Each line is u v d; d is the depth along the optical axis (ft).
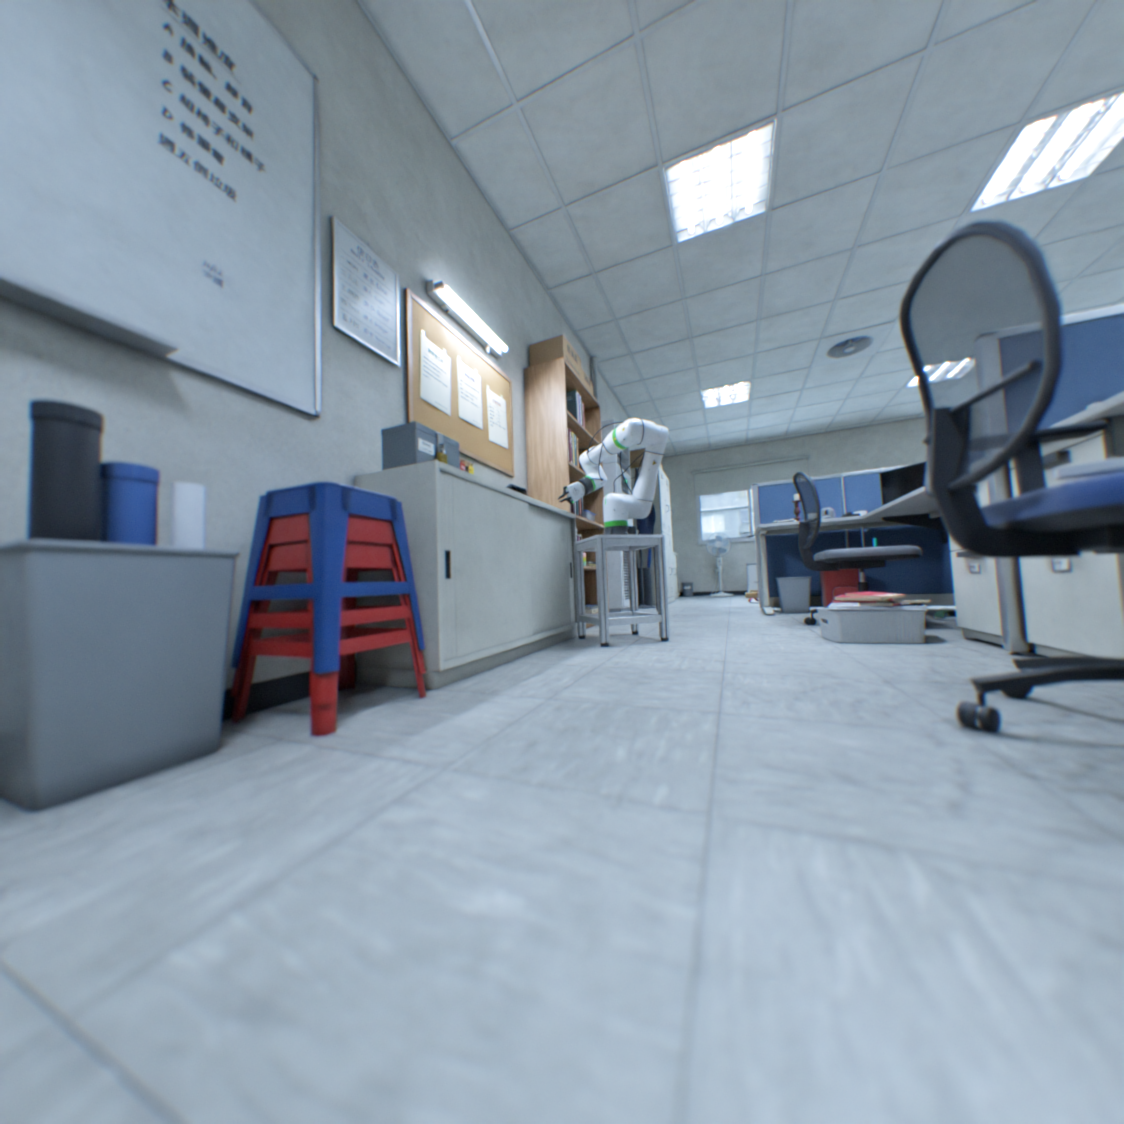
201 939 1.255
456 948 1.190
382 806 1.988
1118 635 3.569
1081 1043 0.894
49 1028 1.010
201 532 2.860
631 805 1.912
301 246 4.308
